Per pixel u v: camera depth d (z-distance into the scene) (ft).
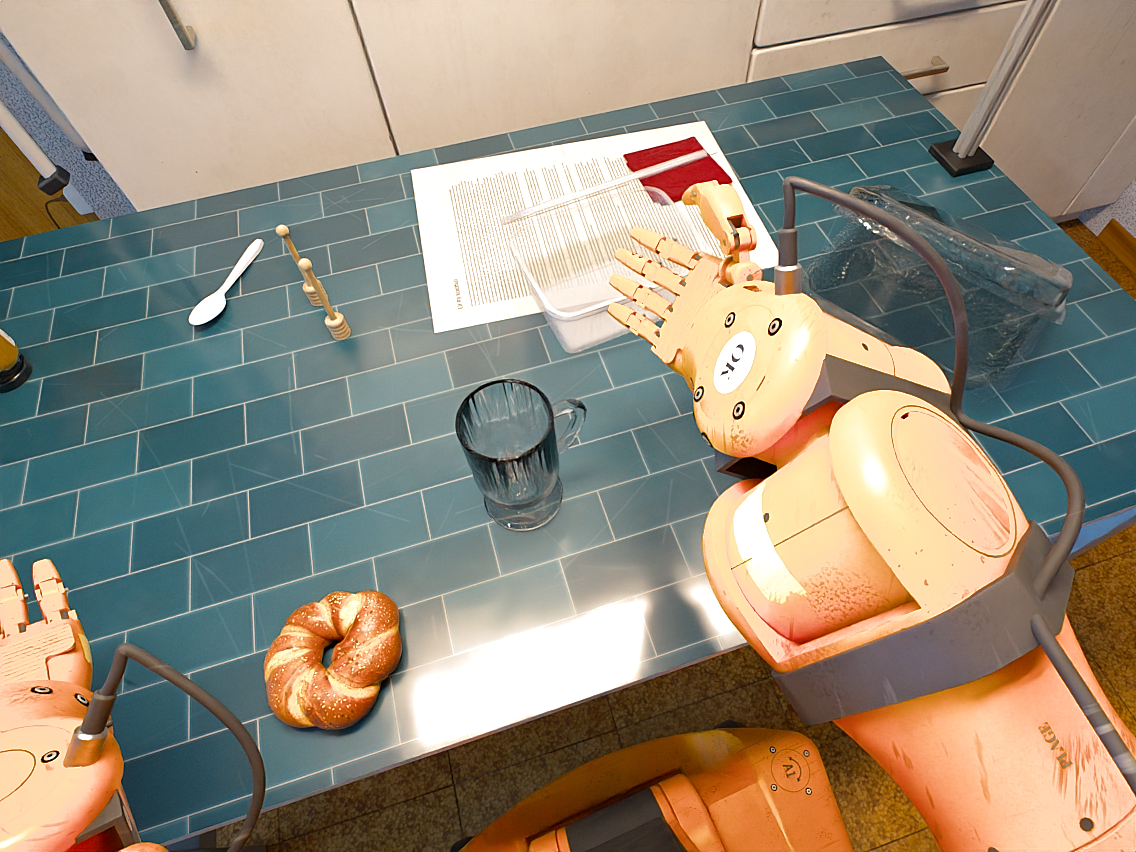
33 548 1.947
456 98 3.168
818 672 0.766
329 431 2.149
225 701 1.706
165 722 1.681
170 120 2.859
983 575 0.657
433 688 1.714
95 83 2.656
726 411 0.906
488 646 1.769
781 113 3.039
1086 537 2.663
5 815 0.713
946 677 0.652
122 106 2.756
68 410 2.216
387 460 2.086
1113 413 2.125
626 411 2.167
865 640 0.716
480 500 2.004
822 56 3.583
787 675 0.802
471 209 2.720
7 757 0.787
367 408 2.195
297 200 2.777
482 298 2.450
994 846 0.677
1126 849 0.624
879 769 3.674
